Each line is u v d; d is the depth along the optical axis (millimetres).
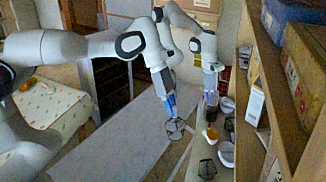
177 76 2368
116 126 1132
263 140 467
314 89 161
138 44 585
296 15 329
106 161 936
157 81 617
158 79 614
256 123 511
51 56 504
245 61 829
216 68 804
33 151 582
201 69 2200
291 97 225
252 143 469
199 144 852
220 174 736
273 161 308
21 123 560
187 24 1048
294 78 225
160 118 1209
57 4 2735
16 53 478
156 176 1477
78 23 4443
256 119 508
